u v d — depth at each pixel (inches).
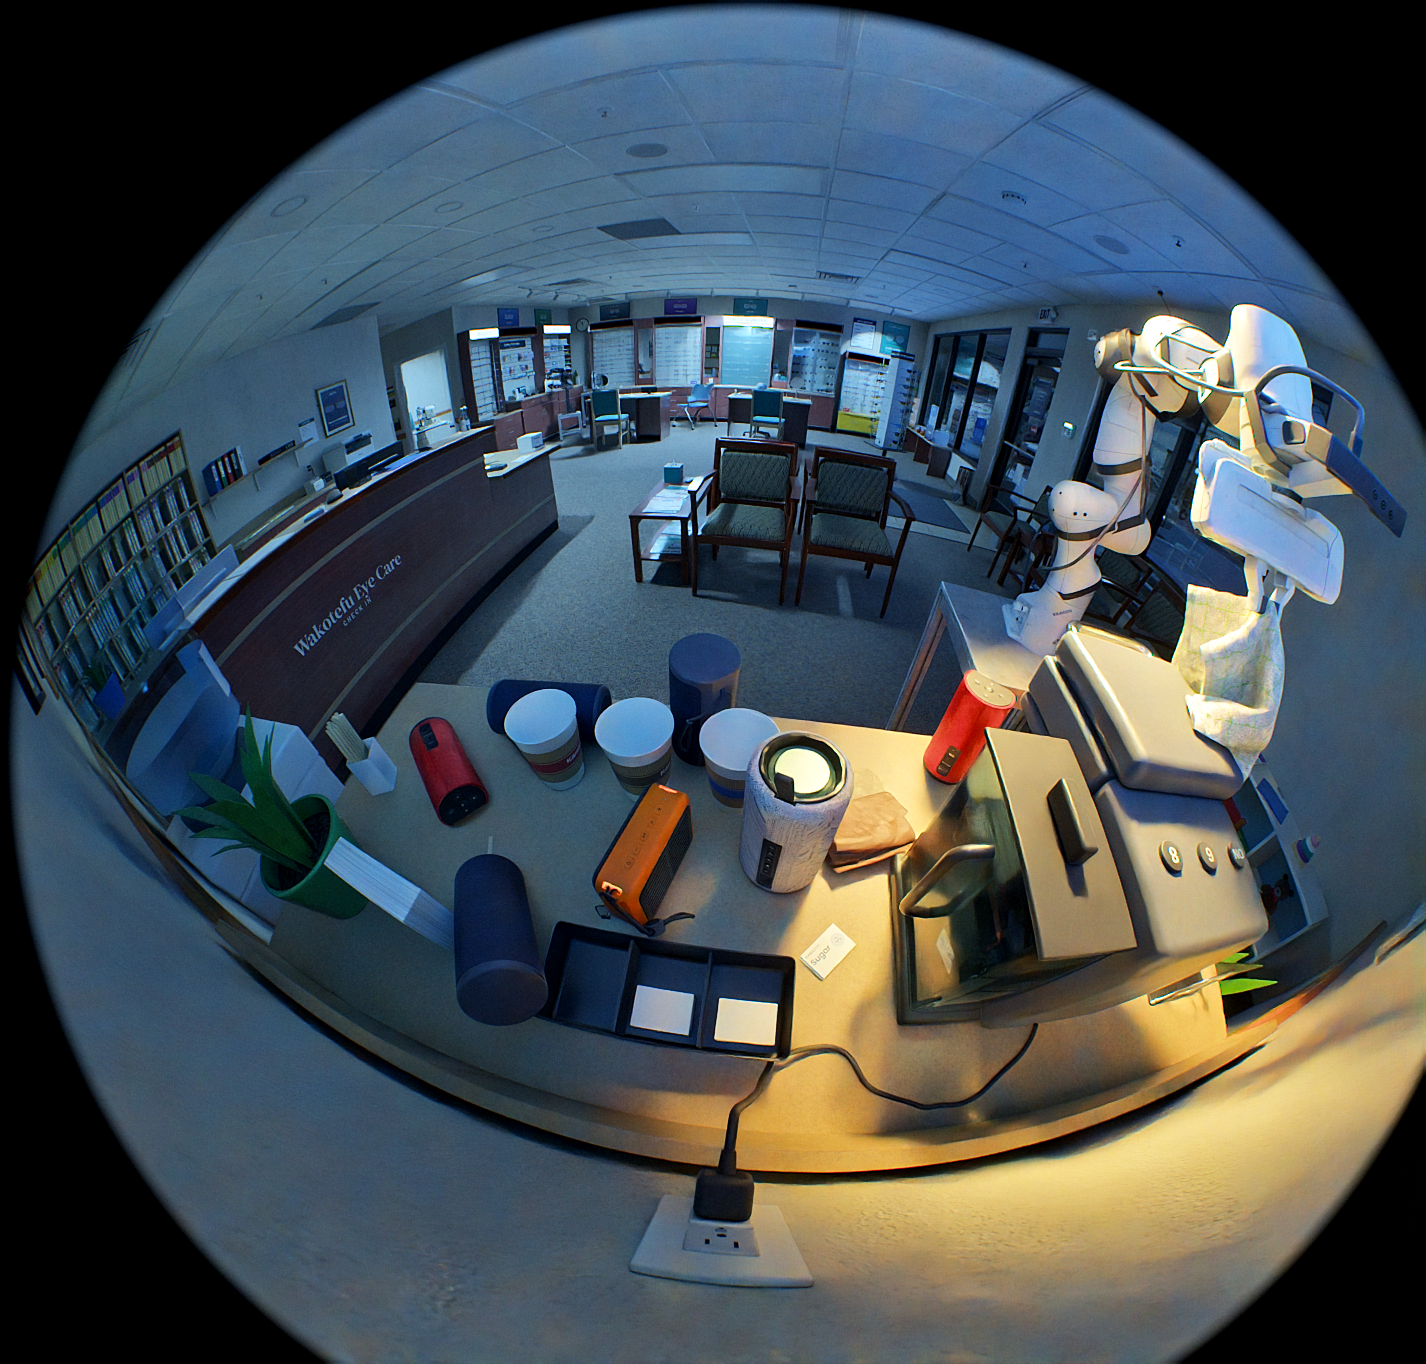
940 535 144.94
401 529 62.13
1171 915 7.47
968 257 70.02
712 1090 13.28
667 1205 6.03
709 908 18.15
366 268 36.84
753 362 255.36
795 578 109.21
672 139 24.53
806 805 13.46
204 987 4.43
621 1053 13.88
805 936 17.58
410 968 14.46
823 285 157.39
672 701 19.72
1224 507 7.12
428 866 17.78
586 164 28.96
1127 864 9.11
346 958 13.88
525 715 19.92
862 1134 12.03
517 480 96.81
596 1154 9.37
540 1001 12.18
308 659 47.15
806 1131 12.36
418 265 52.66
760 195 52.22
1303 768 34.58
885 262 97.74
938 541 140.14
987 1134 9.42
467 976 10.54
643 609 95.42
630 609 95.25
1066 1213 3.91
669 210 61.12
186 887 11.99
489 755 22.51
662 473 172.47
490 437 185.68
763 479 93.58
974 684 19.44
